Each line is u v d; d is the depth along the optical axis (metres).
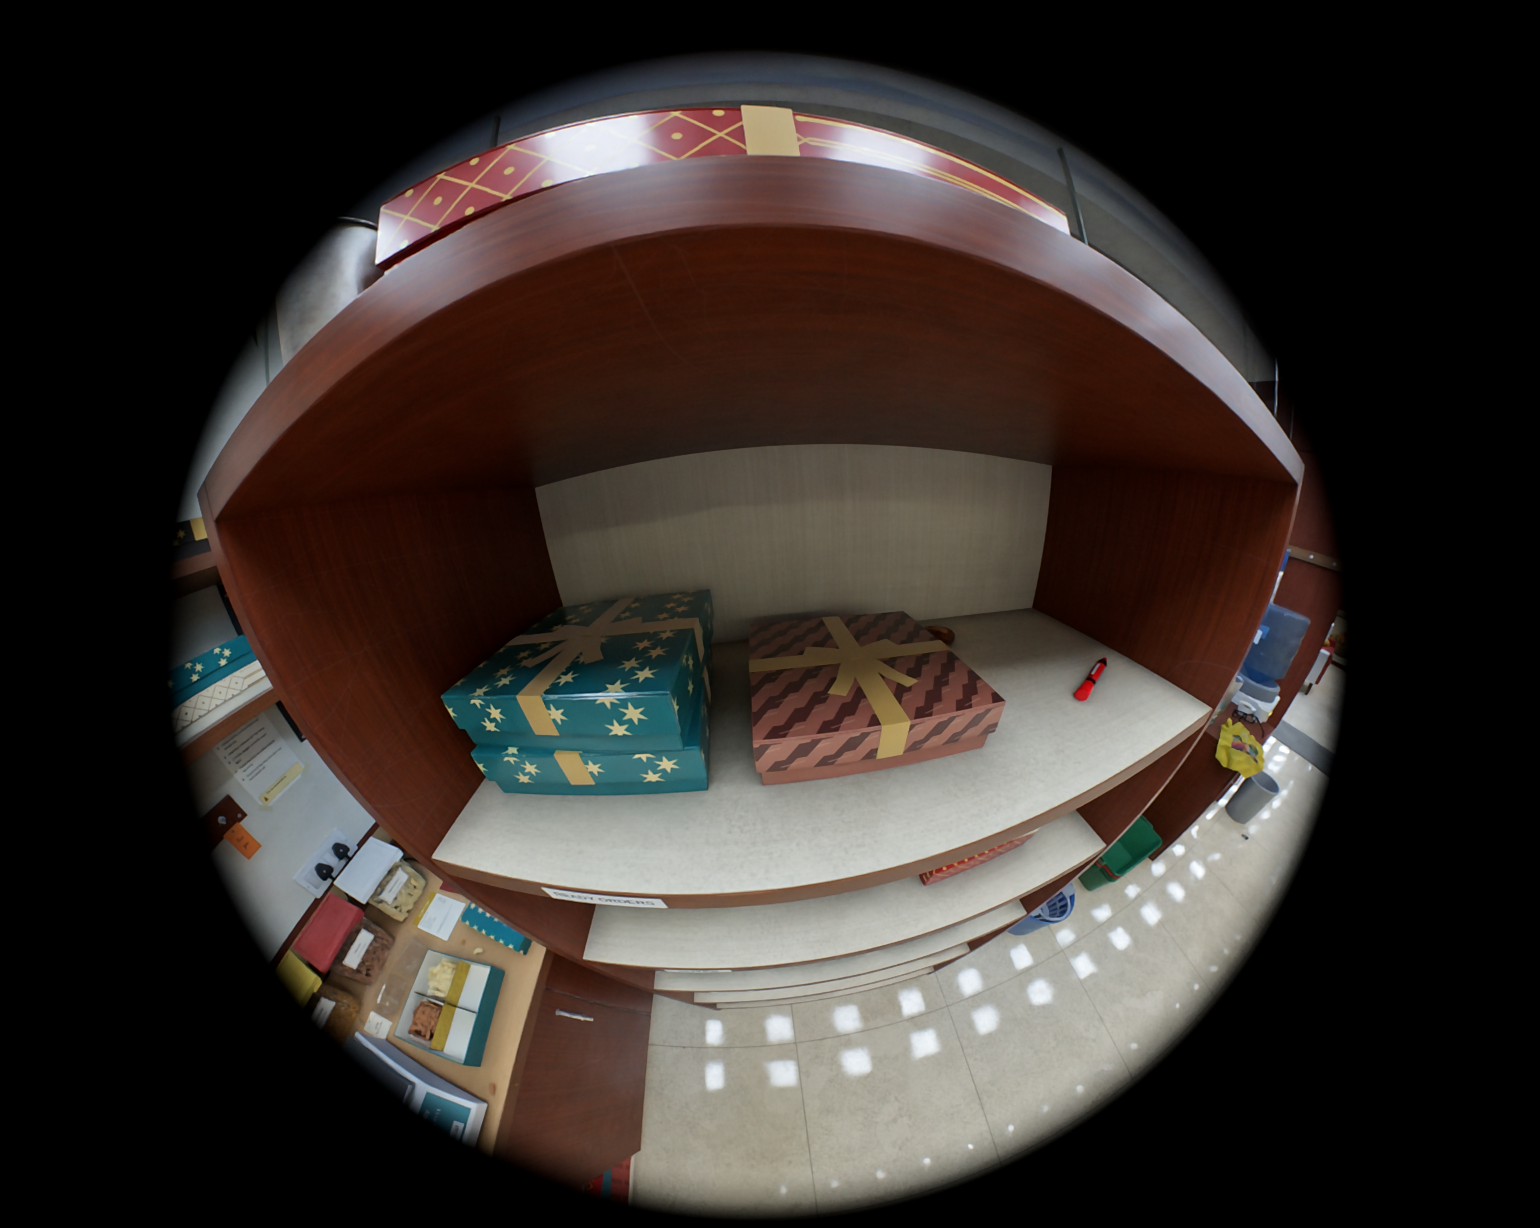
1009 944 0.770
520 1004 0.300
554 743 0.200
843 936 0.303
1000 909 0.457
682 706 0.202
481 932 0.394
